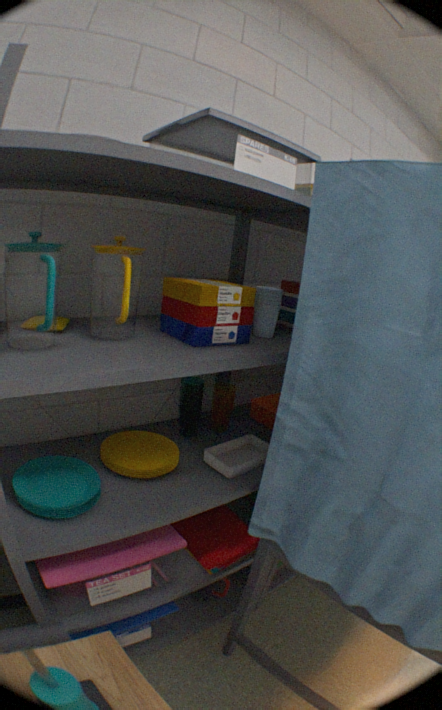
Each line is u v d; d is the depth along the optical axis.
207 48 0.931
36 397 0.981
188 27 0.855
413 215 0.479
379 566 0.539
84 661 0.459
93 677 0.424
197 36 0.892
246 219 1.212
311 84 1.262
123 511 0.771
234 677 0.927
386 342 0.544
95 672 0.438
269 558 0.866
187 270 1.181
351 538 0.610
